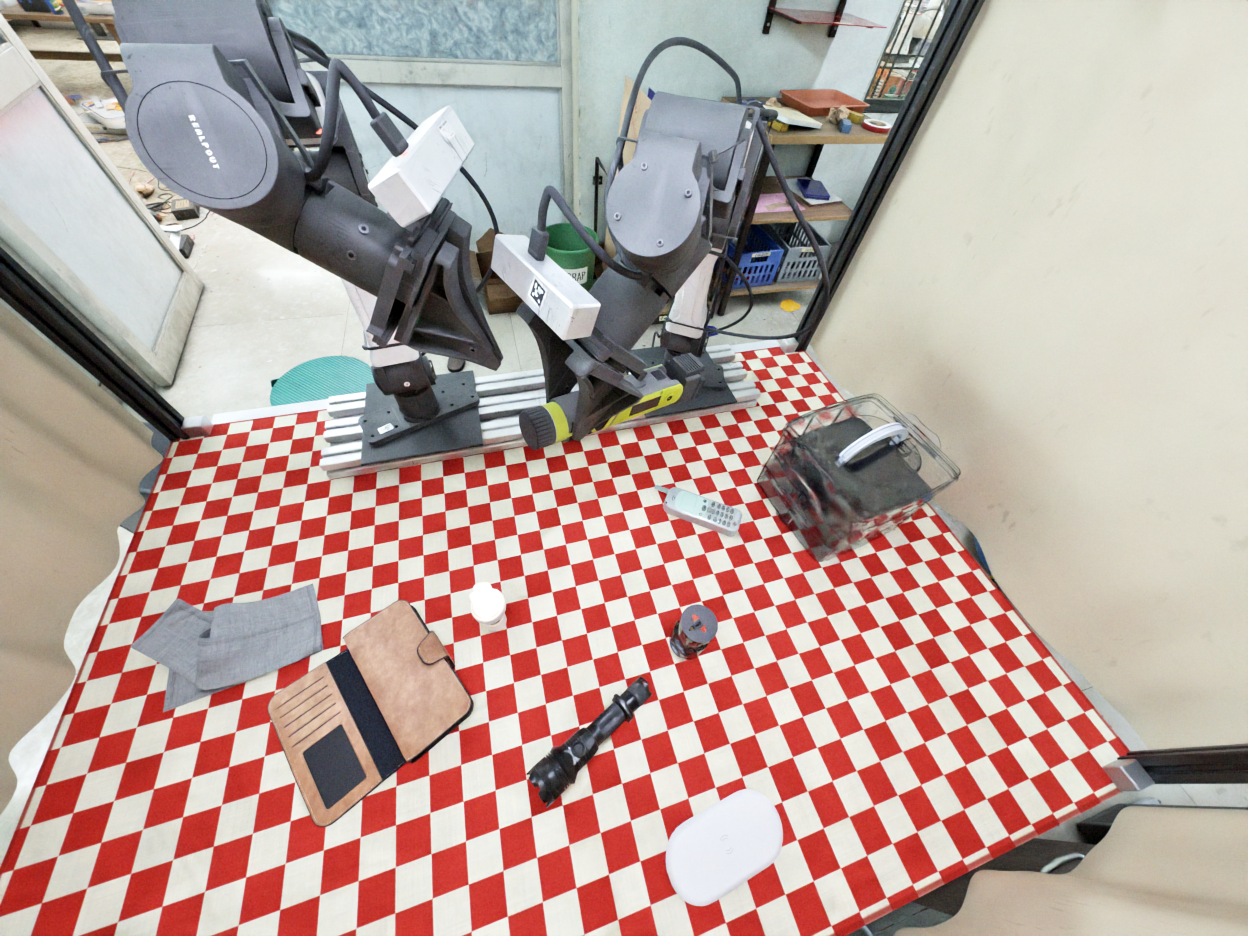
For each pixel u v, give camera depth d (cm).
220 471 73.8
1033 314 62.2
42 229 143.5
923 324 78.8
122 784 48.9
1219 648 51.1
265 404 181.8
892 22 202.5
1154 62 46.6
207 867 45.5
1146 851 47.6
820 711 58.9
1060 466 63.5
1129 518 55.1
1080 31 52.5
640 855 48.7
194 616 58.7
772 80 207.9
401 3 170.5
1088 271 55.7
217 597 61.6
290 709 53.9
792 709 58.8
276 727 52.7
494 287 217.4
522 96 202.5
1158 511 52.4
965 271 69.7
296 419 81.8
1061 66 54.7
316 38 171.8
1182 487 50.1
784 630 65.1
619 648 61.8
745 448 86.3
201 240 250.9
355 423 77.4
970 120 64.6
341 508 71.5
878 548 74.9
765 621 65.7
